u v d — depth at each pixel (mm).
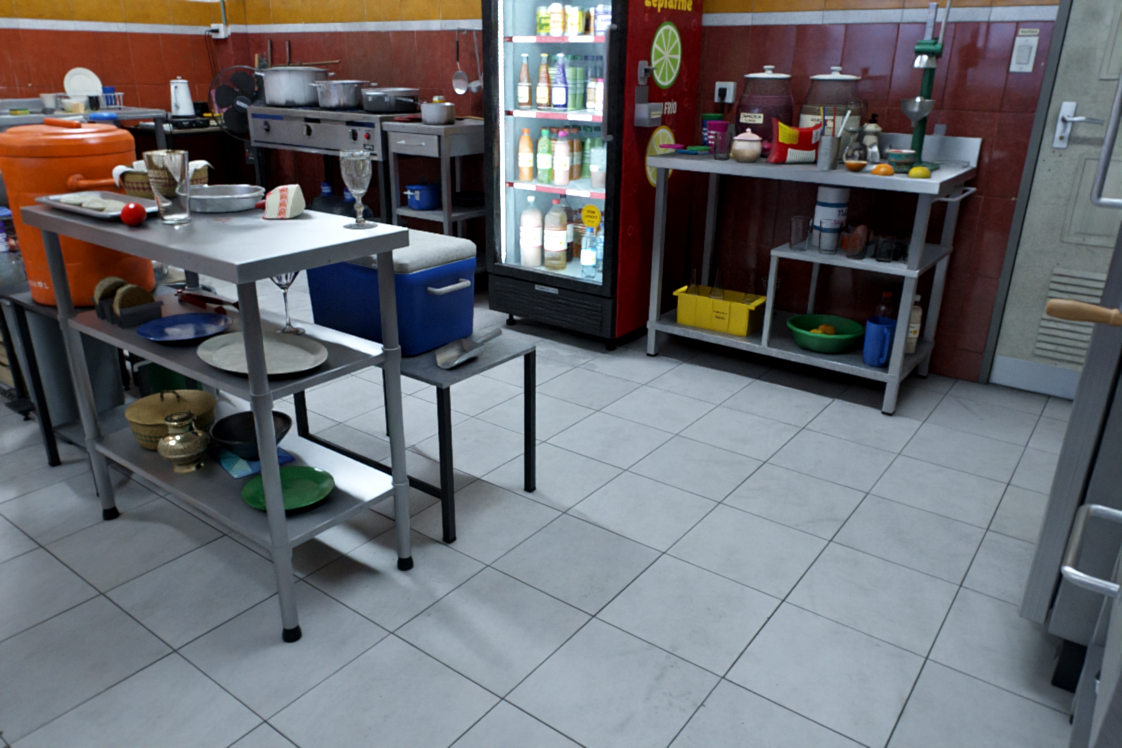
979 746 1526
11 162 2077
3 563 2038
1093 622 1575
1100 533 1523
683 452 2659
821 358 3052
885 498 2394
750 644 1786
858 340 3255
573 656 1744
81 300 2211
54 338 2518
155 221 1783
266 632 1805
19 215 2146
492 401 3037
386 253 1739
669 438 2757
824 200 3029
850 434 2802
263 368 1553
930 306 3209
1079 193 2883
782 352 3130
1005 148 2979
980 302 3179
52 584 1959
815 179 2836
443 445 2039
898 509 2334
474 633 1810
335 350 1822
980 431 2838
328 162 5226
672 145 3216
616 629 1828
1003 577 2030
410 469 2527
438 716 1580
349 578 1995
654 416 2925
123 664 1705
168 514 2264
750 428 2839
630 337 3759
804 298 3609
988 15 2895
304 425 2423
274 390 1601
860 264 2855
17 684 1647
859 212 3360
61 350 2543
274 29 5262
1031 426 2882
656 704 1616
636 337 3760
